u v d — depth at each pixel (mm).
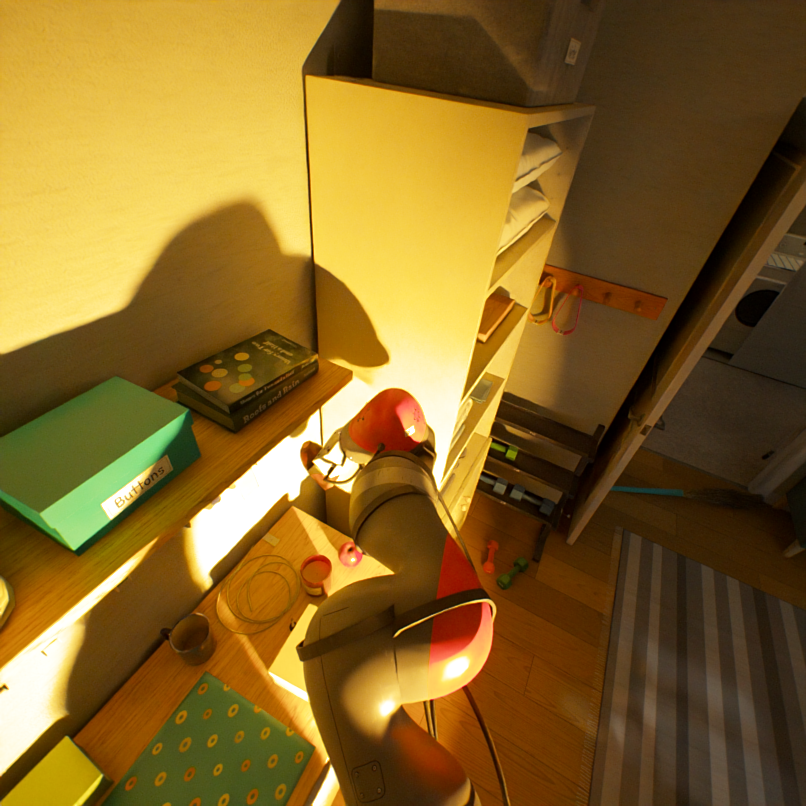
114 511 490
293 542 1177
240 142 659
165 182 579
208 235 672
